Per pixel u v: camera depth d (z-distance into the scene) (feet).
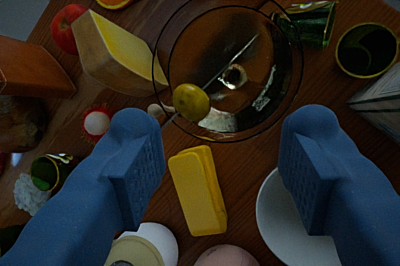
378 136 0.923
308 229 0.286
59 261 0.199
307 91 0.984
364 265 0.208
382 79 0.698
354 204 0.228
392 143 0.911
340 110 0.954
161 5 1.139
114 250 0.983
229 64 0.565
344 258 0.238
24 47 1.180
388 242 0.192
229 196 1.095
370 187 0.244
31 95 1.089
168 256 1.011
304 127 0.314
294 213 1.010
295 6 0.881
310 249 0.924
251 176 1.063
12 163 1.451
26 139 1.267
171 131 1.157
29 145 1.301
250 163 1.062
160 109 0.787
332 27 0.931
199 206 0.984
